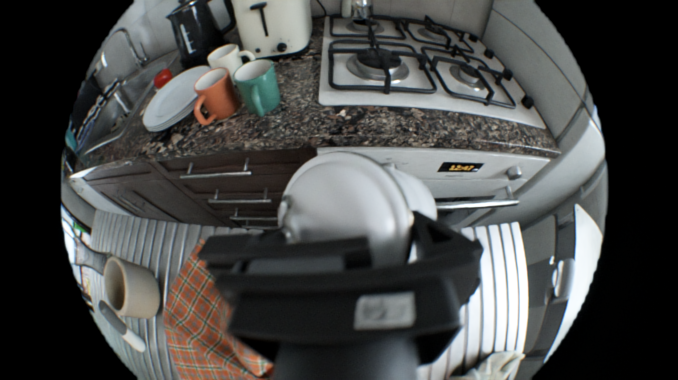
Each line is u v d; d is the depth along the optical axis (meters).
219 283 0.075
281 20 0.358
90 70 0.363
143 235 0.330
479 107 0.361
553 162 0.371
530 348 0.195
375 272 0.069
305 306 0.066
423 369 0.225
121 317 0.233
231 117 0.365
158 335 0.237
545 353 0.149
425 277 0.063
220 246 0.096
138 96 0.672
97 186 0.548
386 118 0.348
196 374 0.211
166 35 0.546
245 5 0.311
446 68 0.424
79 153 0.414
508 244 0.305
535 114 0.367
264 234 0.130
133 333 0.194
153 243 0.330
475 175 0.434
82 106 0.415
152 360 0.207
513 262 0.288
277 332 0.058
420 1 0.527
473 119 0.351
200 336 0.244
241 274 0.078
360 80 0.390
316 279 0.071
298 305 0.066
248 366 0.190
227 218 0.822
